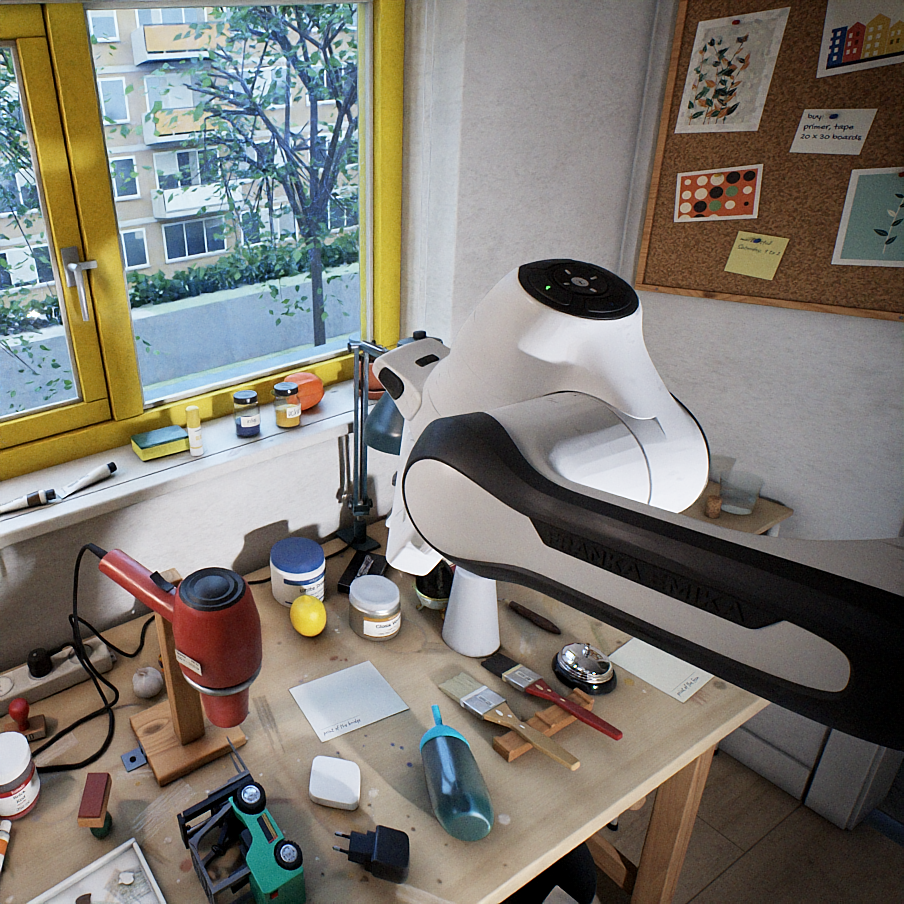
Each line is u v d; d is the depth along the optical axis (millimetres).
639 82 1362
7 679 1033
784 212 1208
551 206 1360
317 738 906
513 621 1074
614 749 839
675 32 1288
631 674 947
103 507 1055
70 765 904
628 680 937
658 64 1342
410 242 1382
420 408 505
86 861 781
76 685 1051
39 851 799
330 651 1058
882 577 218
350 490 1357
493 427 359
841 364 1198
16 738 861
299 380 1298
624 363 368
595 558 290
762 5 1162
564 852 748
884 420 1164
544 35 1213
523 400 422
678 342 1445
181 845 786
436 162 1264
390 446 767
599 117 1342
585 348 374
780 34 1149
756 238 1256
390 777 838
